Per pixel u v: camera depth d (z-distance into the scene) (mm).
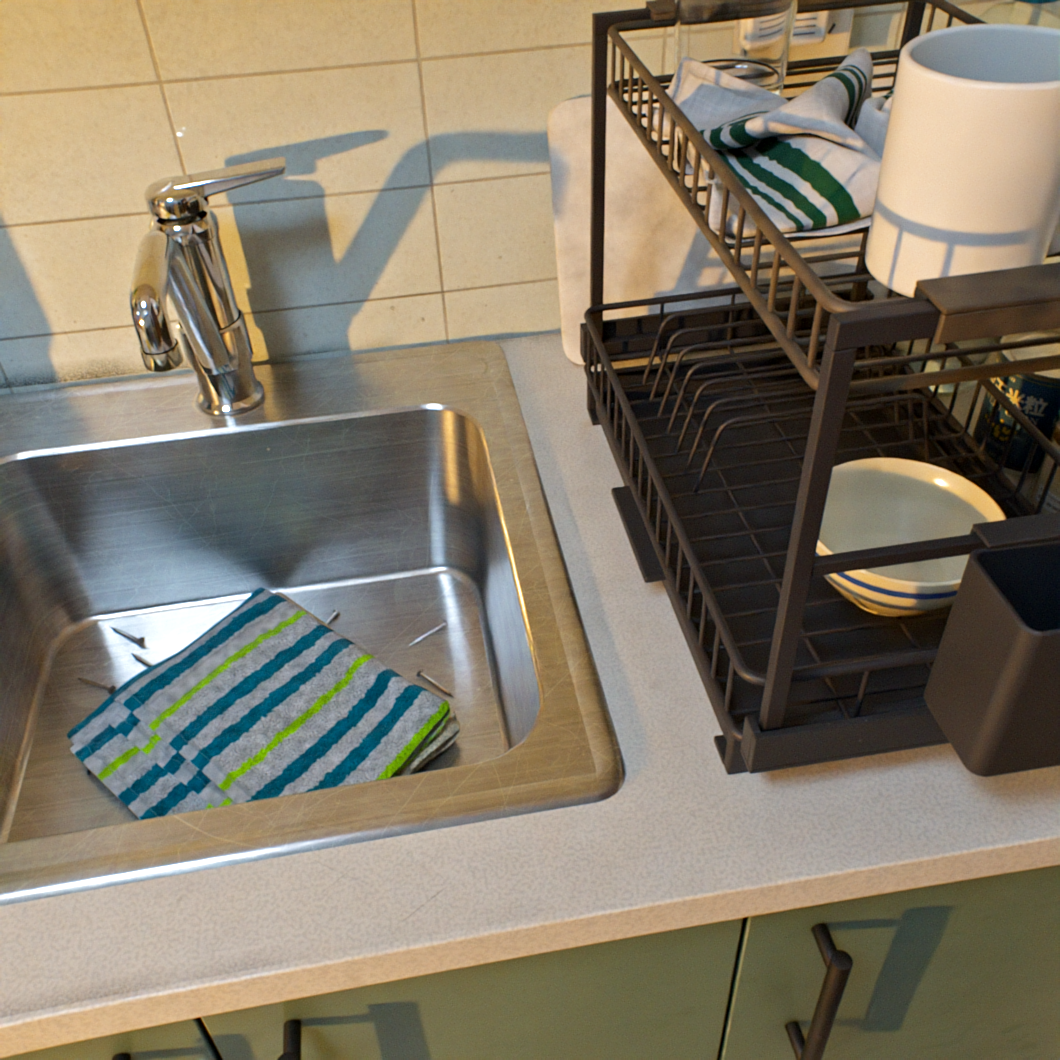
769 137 590
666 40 838
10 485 867
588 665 653
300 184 863
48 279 881
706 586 576
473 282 945
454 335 977
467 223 908
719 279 917
